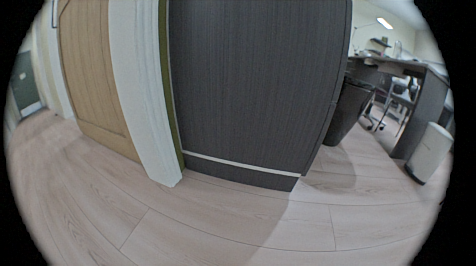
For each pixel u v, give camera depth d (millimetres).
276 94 328
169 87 406
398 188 377
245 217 403
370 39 1863
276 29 250
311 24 219
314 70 270
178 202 440
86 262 157
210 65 337
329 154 692
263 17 243
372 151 693
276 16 234
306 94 304
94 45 325
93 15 257
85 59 375
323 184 507
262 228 366
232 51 305
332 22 198
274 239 329
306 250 281
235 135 425
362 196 410
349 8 163
